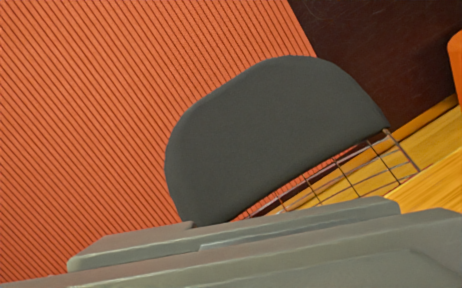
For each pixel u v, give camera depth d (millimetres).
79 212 1217
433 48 1243
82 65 1093
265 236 60
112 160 1185
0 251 1213
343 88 460
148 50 1115
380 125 447
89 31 1070
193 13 1099
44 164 1156
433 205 174
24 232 1208
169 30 1103
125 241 68
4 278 1246
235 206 495
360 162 1452
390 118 1292
